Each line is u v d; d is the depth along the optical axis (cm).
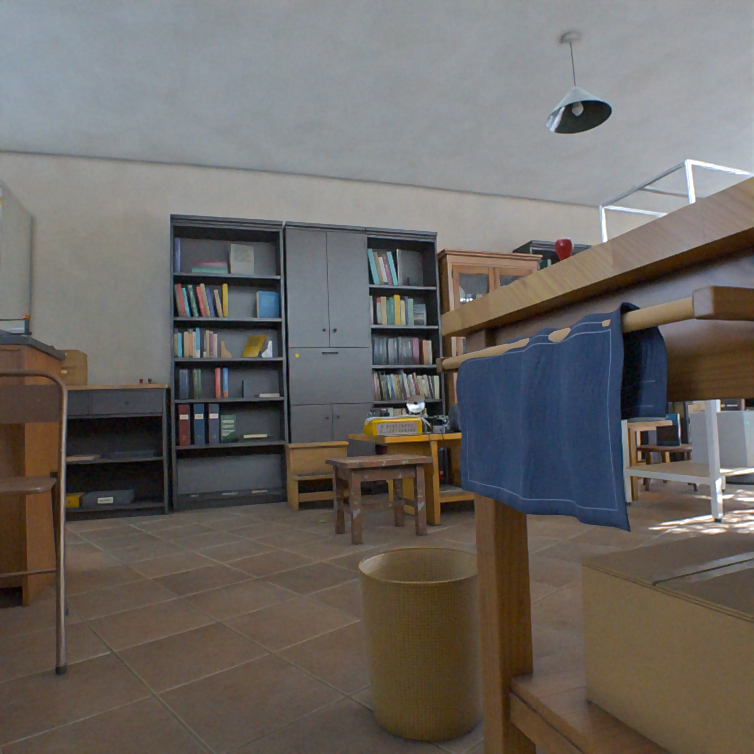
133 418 377.5
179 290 370.6
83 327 374.5
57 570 136.3
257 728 100.1
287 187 428.8
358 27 265.8
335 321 399.2
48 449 202.0
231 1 243.7
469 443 74.9
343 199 442.9
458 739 94.3
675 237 47.3
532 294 68.7
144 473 376.9
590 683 75.1
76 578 203.4
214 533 281.6
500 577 84.3
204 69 293.0
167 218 398.1
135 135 358.1
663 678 63.1
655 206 526.6
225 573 206.6
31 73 284.4
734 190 41.5
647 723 65.2
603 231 322.6
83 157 382.6
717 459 255.0
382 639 97.6
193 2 242.7
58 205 375.0
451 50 286.2
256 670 124.5
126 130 351.0
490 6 253.6
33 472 182.8
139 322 386.5
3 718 103.2
